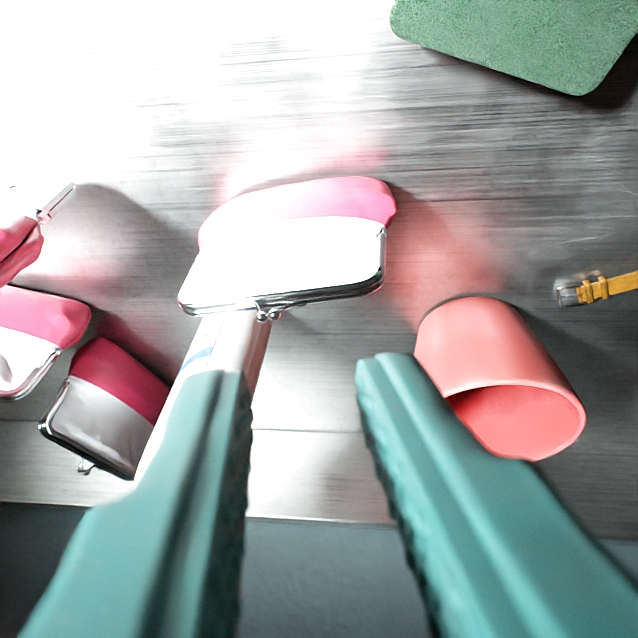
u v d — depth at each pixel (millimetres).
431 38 176
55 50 221
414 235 281
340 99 226
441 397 66
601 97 214
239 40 210
